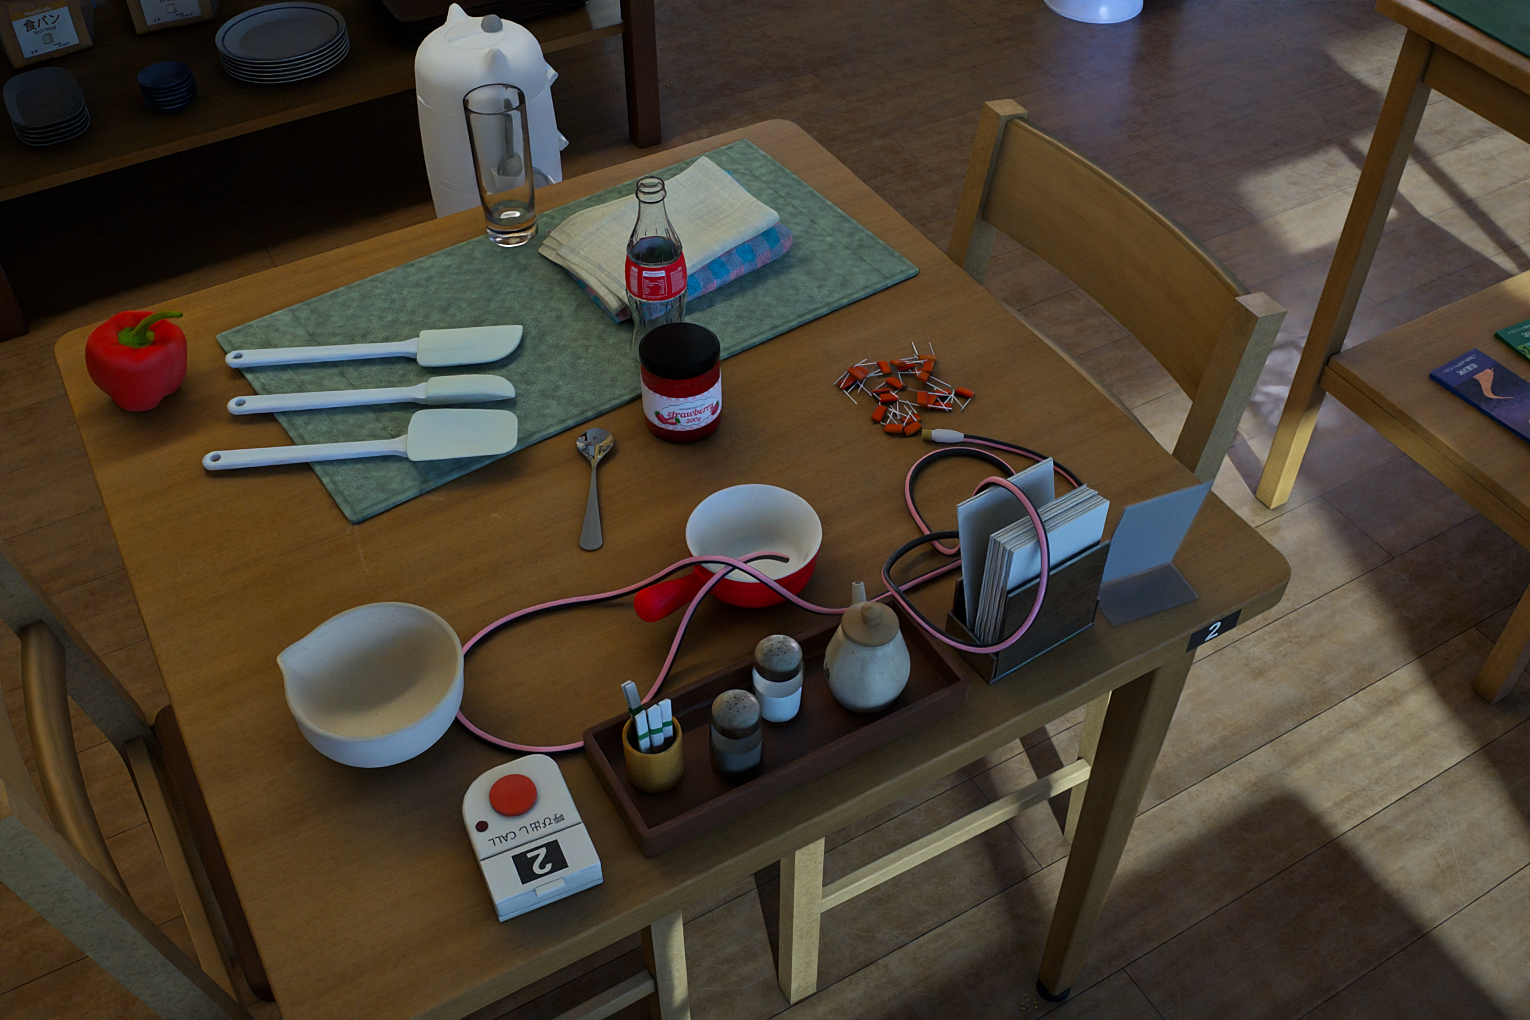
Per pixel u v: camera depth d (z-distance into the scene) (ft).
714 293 4.343
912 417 3.947
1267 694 6.249
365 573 3.550
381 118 9.686
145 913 5.475
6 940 5.383
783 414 3.975
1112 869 4.619
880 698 3.158
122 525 3.665
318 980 2.787
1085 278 4.556
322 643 3.186
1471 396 6.124
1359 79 10.143
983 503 3.188
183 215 8.863
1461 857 5.665
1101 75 10.136
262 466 3.822
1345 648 6.432
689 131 9.561
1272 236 8.731
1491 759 6.001
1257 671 6.339
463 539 3.634
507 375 4.068
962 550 3.210
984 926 5.461
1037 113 9.751
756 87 9.983
